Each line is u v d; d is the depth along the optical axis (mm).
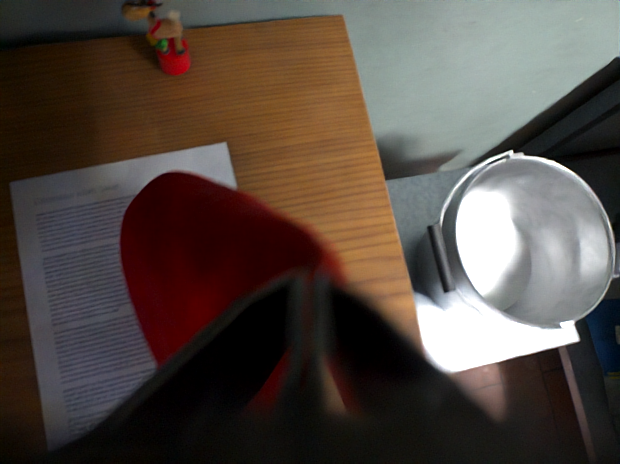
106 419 65
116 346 453
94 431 64
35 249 463
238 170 507
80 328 452
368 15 607
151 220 252
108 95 507
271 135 520
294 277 93
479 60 782
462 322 938
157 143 502
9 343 442
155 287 239
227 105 521
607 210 1286
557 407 1396
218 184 268
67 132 492
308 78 541
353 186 520
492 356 931
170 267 207
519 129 1167
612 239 757
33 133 488
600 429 1152
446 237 773
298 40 550
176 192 255
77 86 504
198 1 521
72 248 467
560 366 1424
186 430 64
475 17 658
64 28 517
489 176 805
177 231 209
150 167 495
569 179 780
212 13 545
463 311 859
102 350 451
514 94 949
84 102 502
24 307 451
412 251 956
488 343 935
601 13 709
